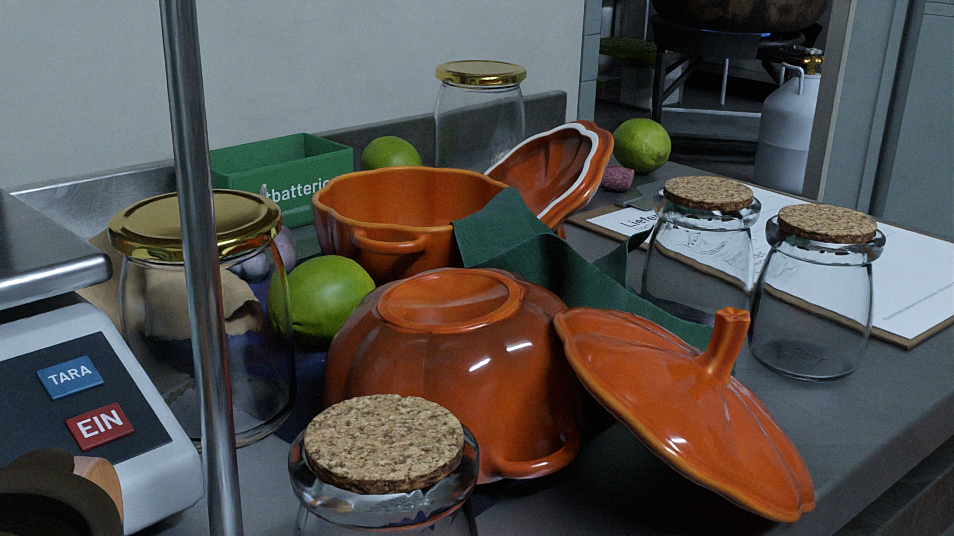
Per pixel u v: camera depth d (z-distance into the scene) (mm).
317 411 536
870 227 558
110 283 638
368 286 600
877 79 1922
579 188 714
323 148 866
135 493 408
